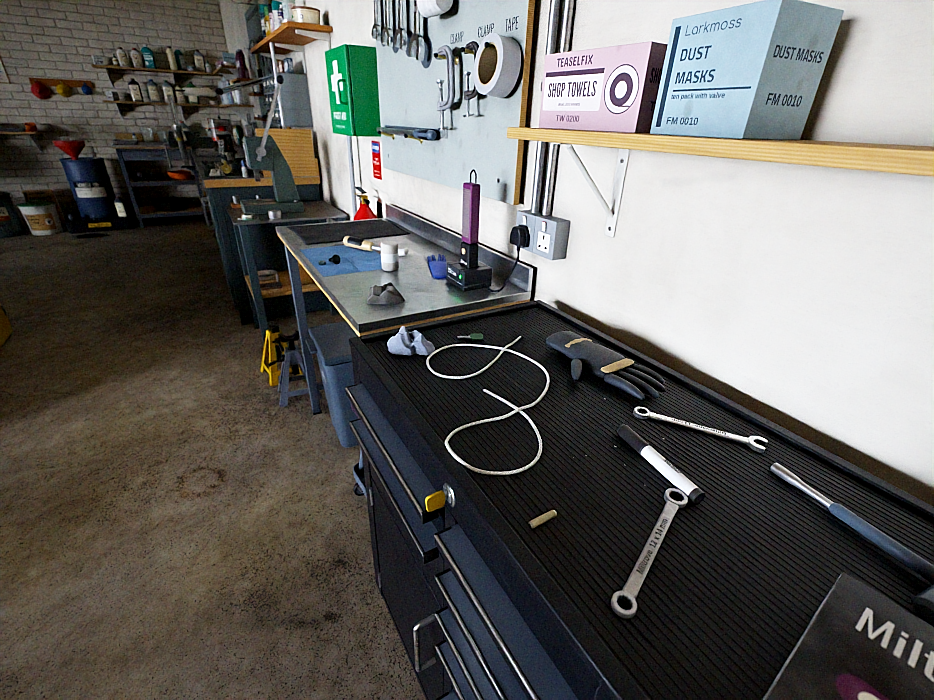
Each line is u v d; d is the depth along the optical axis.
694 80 0.541
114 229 4.965
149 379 2.274
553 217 0.999
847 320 0.577
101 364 2.392
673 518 0.486
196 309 3.087
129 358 2.458
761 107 0.494
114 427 1.926
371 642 1.173
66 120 4.879
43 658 1.116
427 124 1.371
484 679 0.543
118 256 4.121
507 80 0.949
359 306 1.000
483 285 1.124
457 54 1.151
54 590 1.272
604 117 0.671
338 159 2.373
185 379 2.285
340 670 1.112
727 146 0.471
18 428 1.901
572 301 1.023
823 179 0.567
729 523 0.482
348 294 1.065
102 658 1.120
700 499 0.504
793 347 0.640
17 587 1.277
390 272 1.224
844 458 0.614
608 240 0.893
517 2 0.924
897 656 0.310
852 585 0.357
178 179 5.212
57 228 4.773
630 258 0.855
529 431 0.614
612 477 0.540
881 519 0.494
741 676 0.348
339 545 1.434
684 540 0.460
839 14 0.484
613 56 0.635
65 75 4.735
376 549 1.063
